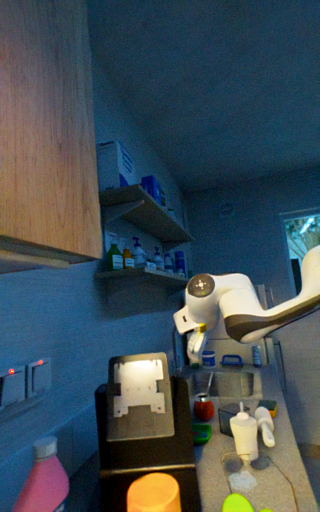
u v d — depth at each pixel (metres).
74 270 0.980
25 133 0.376
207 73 1.534
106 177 1.169
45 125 0.419
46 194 0.399
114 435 0.704
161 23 1.250
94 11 1.186
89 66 0.582
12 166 0.347
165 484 0.331
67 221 0.436
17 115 0.367
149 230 1.674
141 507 0.301
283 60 1.501
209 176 2.766
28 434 0.715
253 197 2.911
